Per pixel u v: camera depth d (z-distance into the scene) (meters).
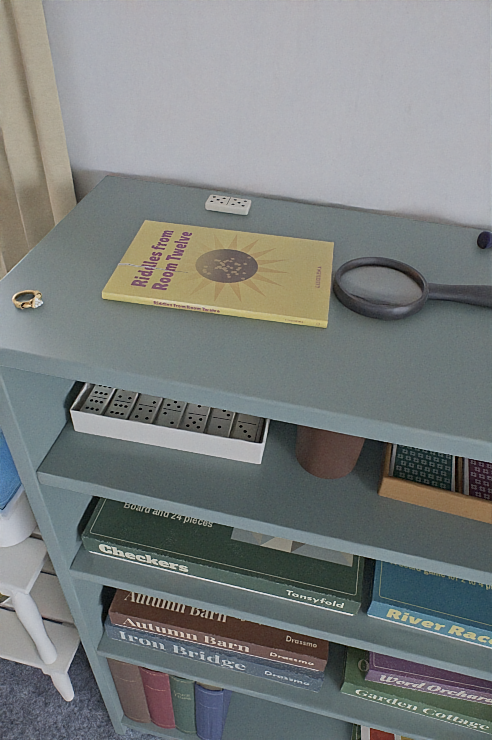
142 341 0.449
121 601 0.829
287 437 0.618
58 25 0.591
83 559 0.714
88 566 0.708
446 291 0.499
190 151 0.649
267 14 0.542
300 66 0.565
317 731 1.122
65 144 0.631
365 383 0.425
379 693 0.808
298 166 0.632
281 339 0.459
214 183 0.668
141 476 0.571
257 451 0.575
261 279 0.509
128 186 0.654
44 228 0.718
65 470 0.572
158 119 0.633
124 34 0.582
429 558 0.518
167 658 0.871
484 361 0.450
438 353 0.455
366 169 0.618
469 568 0.513
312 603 0.673
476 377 0.436
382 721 0.821
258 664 0.820
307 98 0.583
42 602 1.152
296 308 0.479
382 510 0.554
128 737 1.172
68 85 0.630
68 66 0.616
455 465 0.584
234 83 0.590
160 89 0.611
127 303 0.486
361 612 0.680
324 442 0.536
